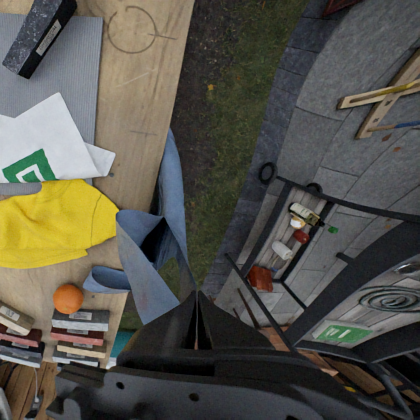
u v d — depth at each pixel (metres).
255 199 1.241
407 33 0.874
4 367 1.568
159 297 0.145
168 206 0.254
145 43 0.243
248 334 0.059
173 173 0.288
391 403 1.904
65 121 0.283
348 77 0.923
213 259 1.429
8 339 0.454
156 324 0.079
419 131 1.048
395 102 0.981
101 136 0.300
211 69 0.931
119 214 0.255
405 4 0.837
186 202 1.249
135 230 0.278
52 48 0.241
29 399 1.386
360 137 1.031
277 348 1.553
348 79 0.927
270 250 1.124
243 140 1.084
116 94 0.275
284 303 1.695
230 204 1.249
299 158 1.116
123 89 0.272
